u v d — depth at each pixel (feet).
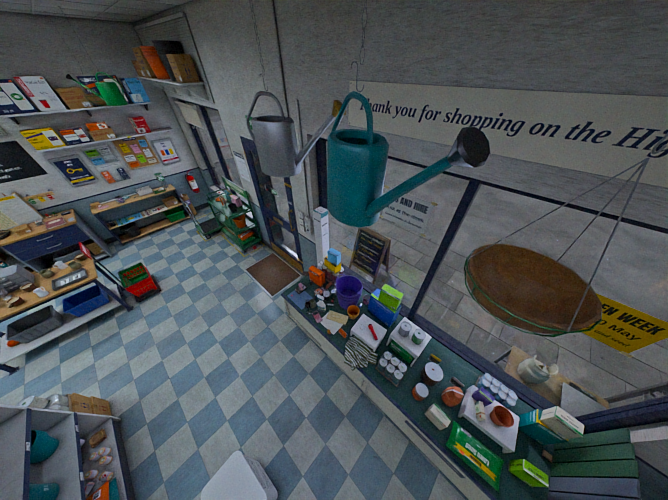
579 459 4.586
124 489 5.904
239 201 12.392
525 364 6.799
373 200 2.093
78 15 9.418
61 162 11.494
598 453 4.314
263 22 5.434
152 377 8.378
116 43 11.035
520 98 3.012
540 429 5.144
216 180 16.671
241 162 10.497
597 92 2.576
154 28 9.680
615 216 3.180
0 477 4.431
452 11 3.063
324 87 5.132
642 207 2.769
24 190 11.099
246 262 13.057
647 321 3.600
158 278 12.159
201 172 16.518
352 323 7.895
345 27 4.148
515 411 5.922
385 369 6.466
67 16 9.711
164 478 6.376
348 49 4.310
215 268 12.703
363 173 1.894
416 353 6.266
